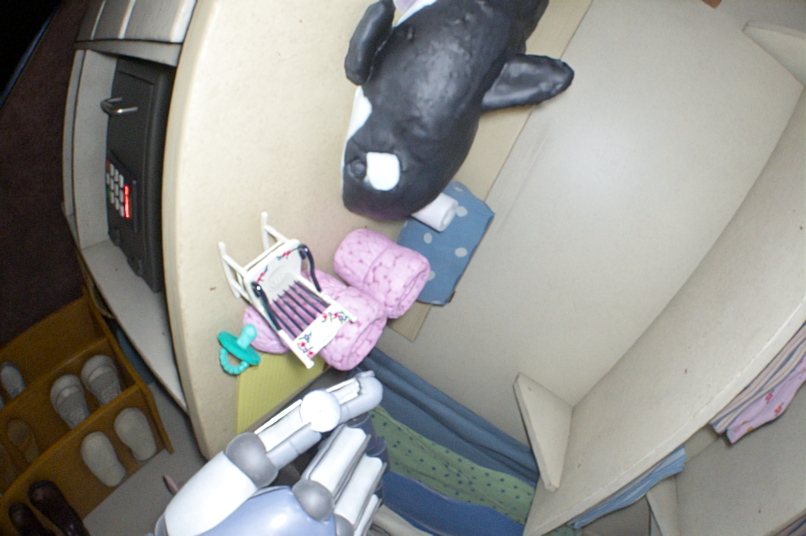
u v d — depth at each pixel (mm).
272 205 242
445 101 224
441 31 192
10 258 329
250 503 97
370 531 489
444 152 260
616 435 424
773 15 218
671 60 346
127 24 132
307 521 102
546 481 494
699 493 509
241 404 347
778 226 278
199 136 146
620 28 352
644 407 399
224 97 144
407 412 729
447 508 523
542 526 445
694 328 382
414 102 222
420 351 742
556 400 646
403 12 210
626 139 429
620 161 446
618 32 357
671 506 535
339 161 284
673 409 334
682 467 360
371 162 260
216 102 141
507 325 637
